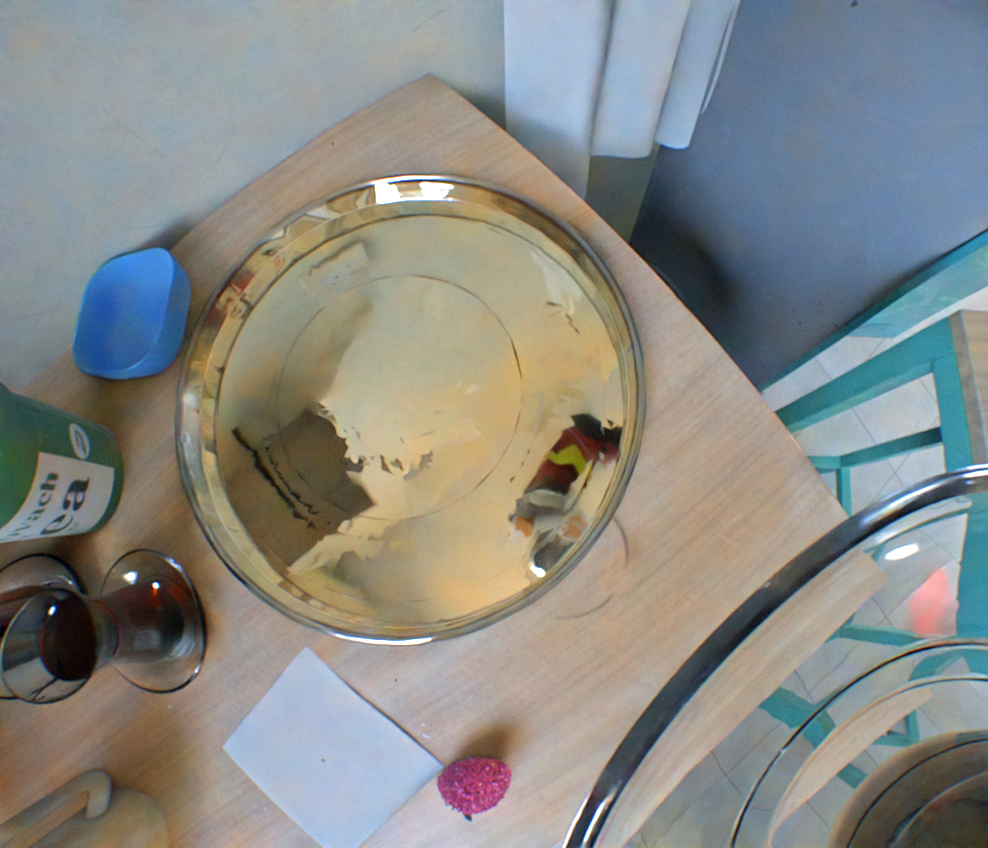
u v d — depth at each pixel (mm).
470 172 352
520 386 317
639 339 295
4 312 291
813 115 481
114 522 311
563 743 275
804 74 453
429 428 313
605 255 335
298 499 308
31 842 269
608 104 501
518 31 351
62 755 278
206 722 281
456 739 278
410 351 323
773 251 726
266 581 294
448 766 262
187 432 304
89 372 286
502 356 321
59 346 342
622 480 280
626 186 864
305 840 263
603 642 287
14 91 217
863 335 1142
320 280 337
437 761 273
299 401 320
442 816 267
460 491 306
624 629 288
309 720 280
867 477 1172
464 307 328
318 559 300
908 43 368
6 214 250
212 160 321
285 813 266
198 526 308
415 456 310
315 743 276
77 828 240
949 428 323
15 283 281
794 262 698
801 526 295
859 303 623
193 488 291
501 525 301
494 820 265
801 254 672
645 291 329
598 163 730
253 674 288
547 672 285
